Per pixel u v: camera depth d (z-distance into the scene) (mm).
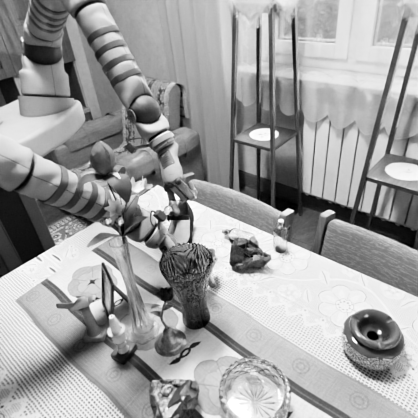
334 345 785
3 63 2358
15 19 2331
